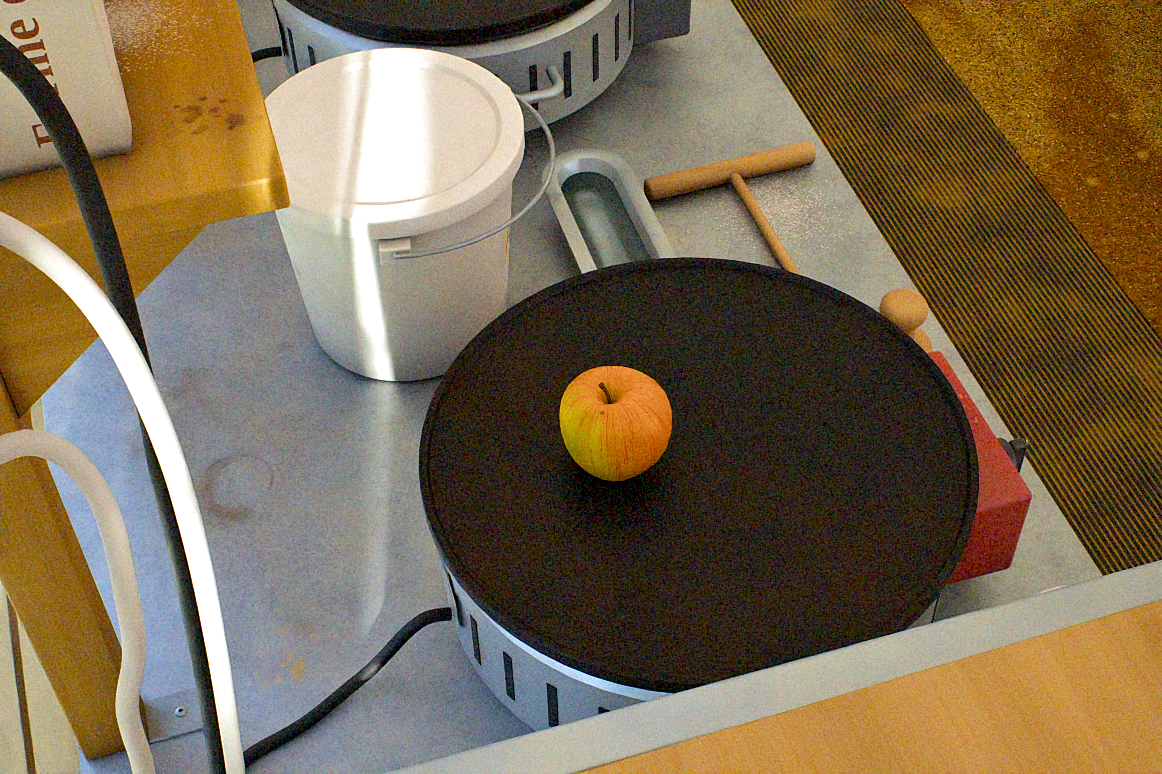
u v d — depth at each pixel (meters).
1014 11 2.897
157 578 1.135
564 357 1.068
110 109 0.739
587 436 0.957
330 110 1.193
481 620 0.978
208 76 0.801
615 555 0.957
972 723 0.547
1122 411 2.243
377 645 1.094
